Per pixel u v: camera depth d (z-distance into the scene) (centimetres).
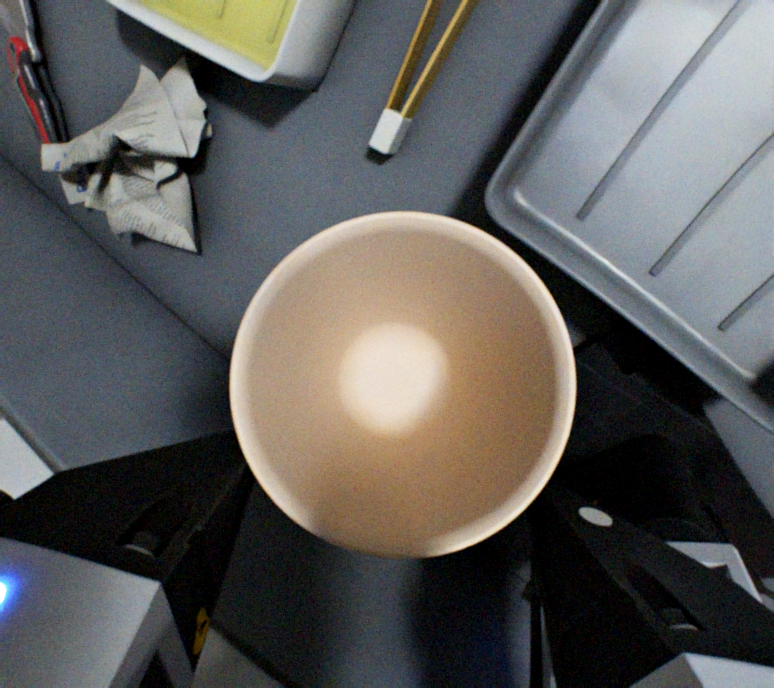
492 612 26.8
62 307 29.0
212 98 24.5
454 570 28.4
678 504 15.7
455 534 8.8
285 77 18.3
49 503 5.5
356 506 10.3
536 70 16.8
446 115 19.4
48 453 21.2
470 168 20.1
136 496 6.4
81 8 25.9
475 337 13.5
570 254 17.9
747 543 20.2
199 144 26.4
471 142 19.5
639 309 16.9
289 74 18.3
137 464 7.4
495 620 26.4
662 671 5.1
